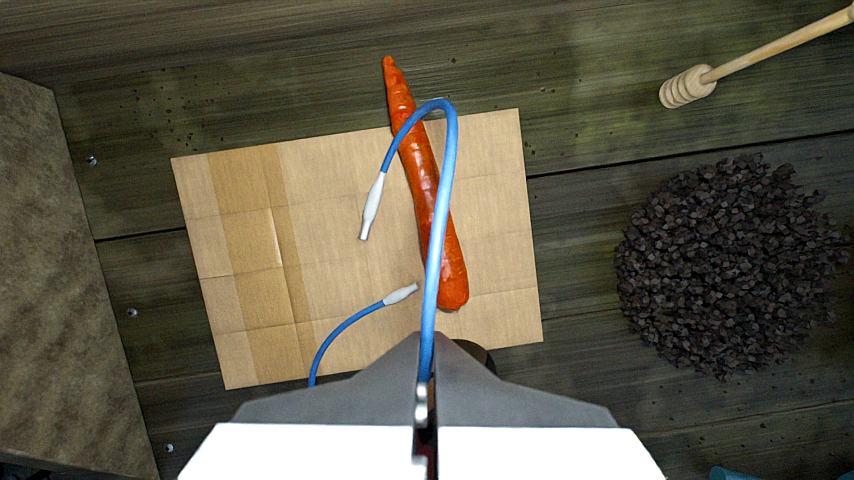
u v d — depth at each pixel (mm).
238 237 225
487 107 225
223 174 220
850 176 239
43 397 184
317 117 222
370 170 223
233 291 230
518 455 57
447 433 61
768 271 215
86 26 165
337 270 230
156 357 238
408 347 106
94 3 151
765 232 213
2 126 183
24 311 181
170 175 223
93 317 218
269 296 231
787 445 265
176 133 220
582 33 221
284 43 207
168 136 220
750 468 266
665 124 230
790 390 259
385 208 226
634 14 221
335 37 209
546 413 69
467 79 222
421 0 185
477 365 93
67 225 210
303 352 237
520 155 225
